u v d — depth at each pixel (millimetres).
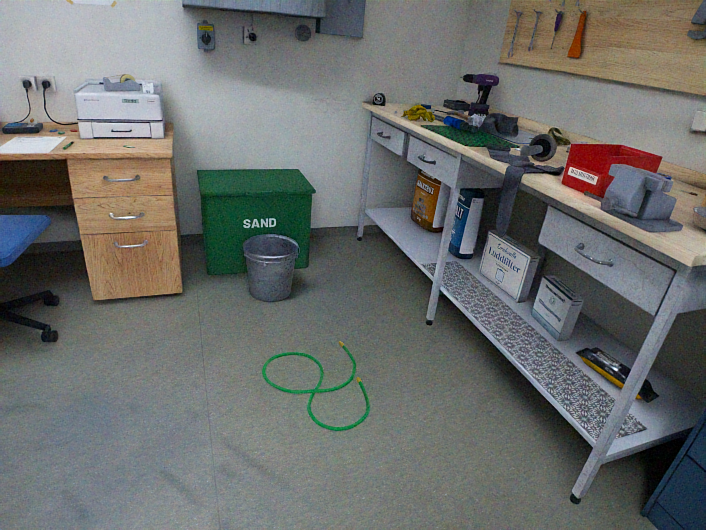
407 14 2619
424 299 2472
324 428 1602
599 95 1925
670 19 1568
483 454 1558
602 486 1471
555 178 1446
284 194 2413
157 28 2245
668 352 1719
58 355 1800
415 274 2727
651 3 1628
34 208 2434
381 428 1626
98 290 2102
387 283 2595
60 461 1370
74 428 1489
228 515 1276
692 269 1015
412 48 2722
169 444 1475
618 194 1078
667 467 1560
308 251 2630
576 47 1951
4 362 1729
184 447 1471
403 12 2606
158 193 1993
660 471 1542
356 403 1727
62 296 2176
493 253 2190
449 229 2016
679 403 1544
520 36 2306
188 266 2561
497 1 2490
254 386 1758
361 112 2804
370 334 2137
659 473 1534
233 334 2040
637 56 1707
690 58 1518
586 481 1350
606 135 1911
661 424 1444
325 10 2384
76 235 2575
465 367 1979
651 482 1497
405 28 2653
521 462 1539
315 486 1390
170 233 2094
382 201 3146
